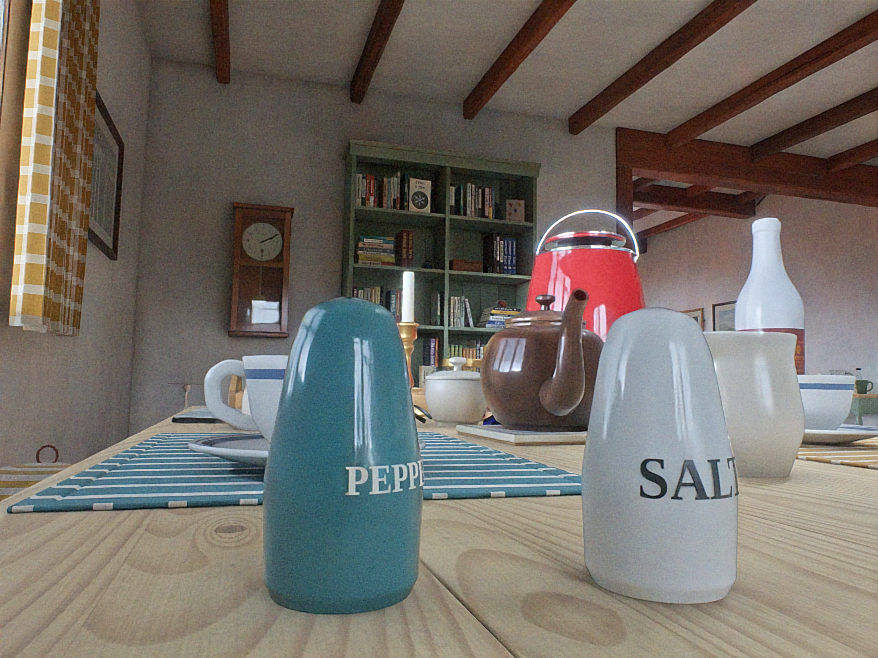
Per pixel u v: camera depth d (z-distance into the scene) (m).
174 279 3.190
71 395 2.013
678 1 2.706
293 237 3.380
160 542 0.222
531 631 0.147
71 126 1.417
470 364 1.000
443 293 3.371
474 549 0.220
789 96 3.565
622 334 0.185
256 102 3.382
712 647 0.140
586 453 0.189
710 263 6.904
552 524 0.261
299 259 3.380
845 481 0.399
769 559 0.213
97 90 2.068
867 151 4.201
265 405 0.374
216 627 0.146
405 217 3.406
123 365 2.879
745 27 2.891
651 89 3.508
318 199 3.436
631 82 3.267
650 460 0.170
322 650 0.135
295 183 3.407
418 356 3.516
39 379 1.693
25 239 1.260
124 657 0.130
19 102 1.455
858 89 3.469
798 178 4.413
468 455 0.490
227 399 3.216
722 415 0.179
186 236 3.224
